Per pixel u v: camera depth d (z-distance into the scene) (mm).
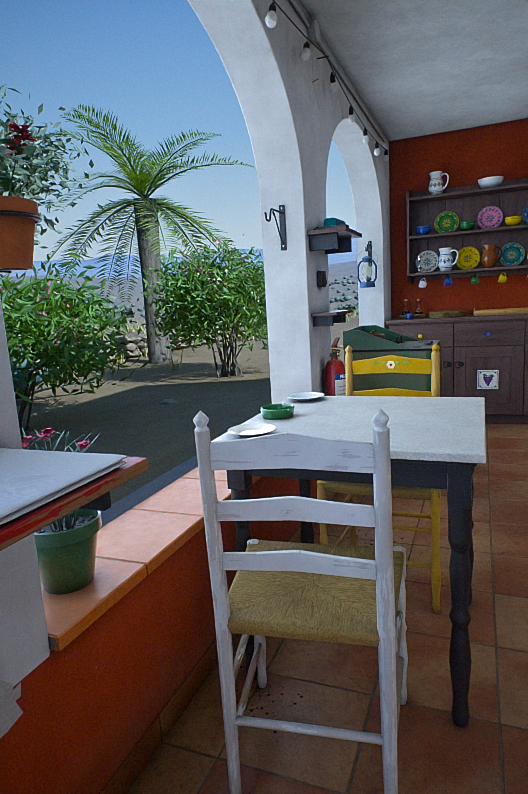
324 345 2861
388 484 996
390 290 4926
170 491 1818
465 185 4585
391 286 4952
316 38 2536
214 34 2082
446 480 1308
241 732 1432
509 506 2784
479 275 4659
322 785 1266
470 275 4684
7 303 4296
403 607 1442
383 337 3260
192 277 7268
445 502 2882
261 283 7653
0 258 1034
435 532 1845
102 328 5556
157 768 1339
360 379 3132
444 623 1844
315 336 2708
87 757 1157
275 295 2645
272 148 2468
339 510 1038
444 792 1233
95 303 5066
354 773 1294
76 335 5417
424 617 1883
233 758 1213
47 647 1044
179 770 1330
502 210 4508
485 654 1679
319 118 2731
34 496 651
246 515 1085
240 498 1515
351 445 999
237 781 1226
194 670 1571
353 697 1531
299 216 2531
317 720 1457
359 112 3603
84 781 1149
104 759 1209
